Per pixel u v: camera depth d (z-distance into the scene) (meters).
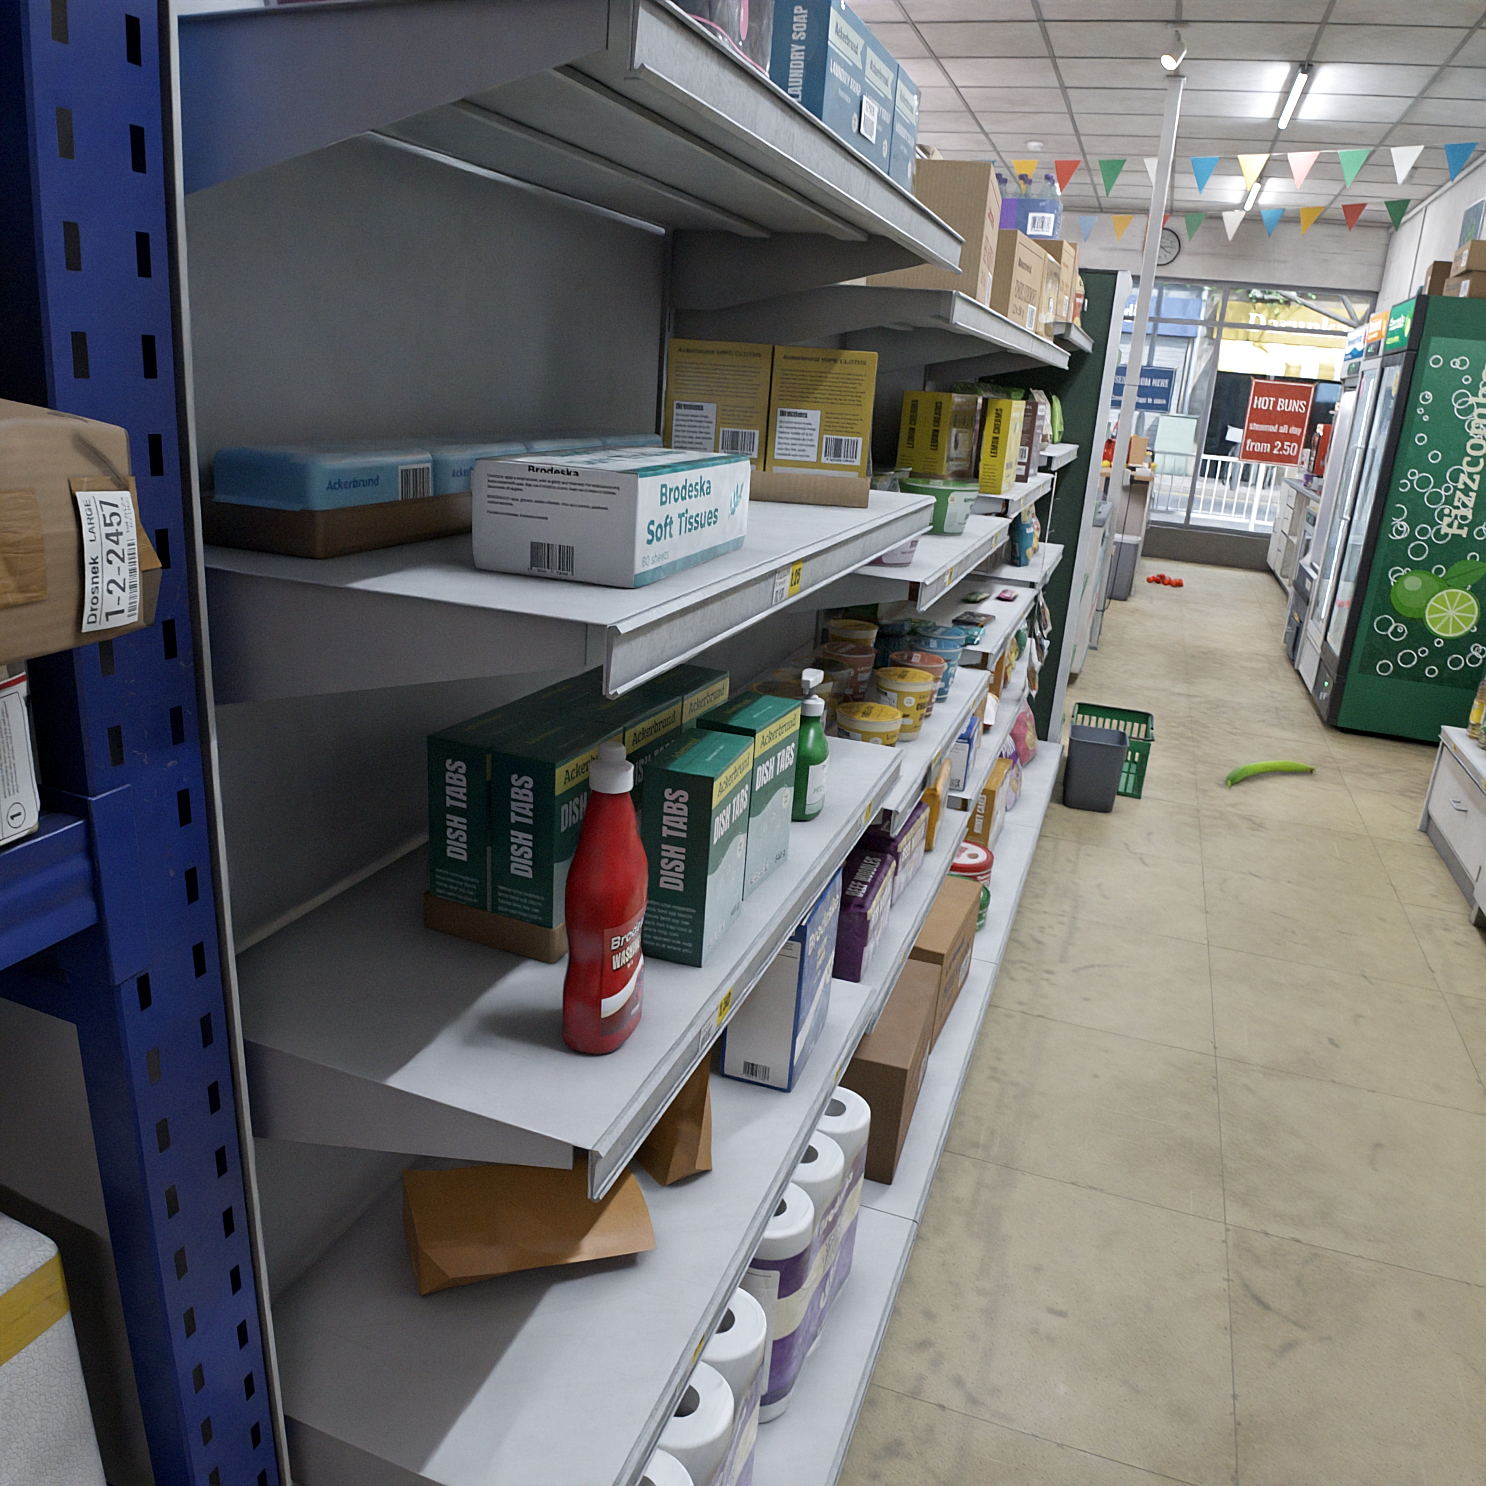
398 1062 0.794
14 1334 0.644
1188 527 10.771
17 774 0.542
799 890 1.112
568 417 1.303
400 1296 1.057
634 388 1.451
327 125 0.599
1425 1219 2.069
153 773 0.627
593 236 1.282
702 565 0.816
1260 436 10.356
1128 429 6.282
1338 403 8.356
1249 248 9.887
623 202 1.247
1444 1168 2.218
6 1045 0.826
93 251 0.531
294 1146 1.044
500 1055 0.812
